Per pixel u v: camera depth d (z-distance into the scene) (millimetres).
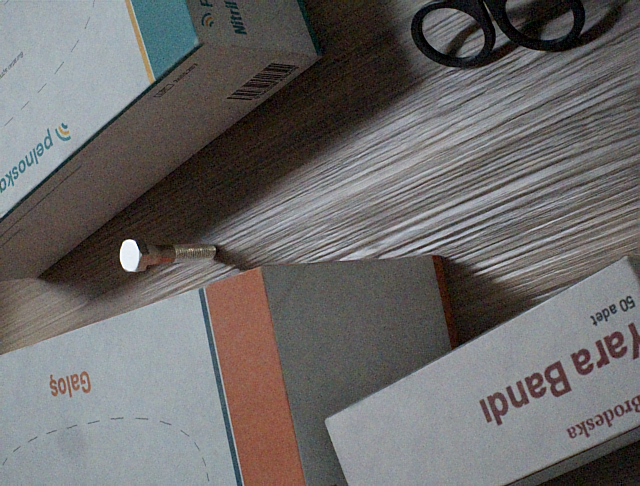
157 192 543
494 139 418
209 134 508
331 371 380
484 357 320
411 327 413
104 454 429
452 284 432
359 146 460
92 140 472
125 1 452
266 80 474
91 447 434
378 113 453
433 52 426
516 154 412
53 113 487
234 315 378
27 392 462
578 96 394
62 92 482
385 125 451
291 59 463
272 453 369
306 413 367
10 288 631
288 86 485
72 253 590
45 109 491
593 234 392
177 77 444
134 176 525
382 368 397
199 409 392
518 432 313
